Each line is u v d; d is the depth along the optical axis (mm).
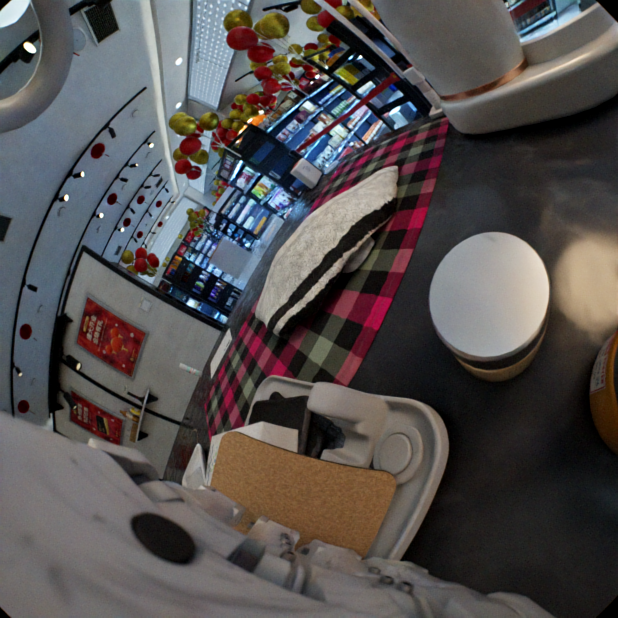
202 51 1260
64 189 1326
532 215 77
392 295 168
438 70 89
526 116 62
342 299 219
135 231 5435
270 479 87
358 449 111
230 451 98
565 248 53
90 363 1212
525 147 79
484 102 84
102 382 1283
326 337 211
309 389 187
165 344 1551
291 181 2043
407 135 267
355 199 210
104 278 1216
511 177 95
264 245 4966
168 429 1632
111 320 1290
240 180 2309
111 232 3769
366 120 2669
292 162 2002
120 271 1273
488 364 59
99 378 1266
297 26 1365
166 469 527
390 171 218
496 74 54
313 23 787
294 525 71
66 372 1063
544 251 68
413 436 82
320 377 190
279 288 254
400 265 174
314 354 213
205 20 736
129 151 2393
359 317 188
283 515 76
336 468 84
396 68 165
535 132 67
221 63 1543
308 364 213
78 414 1118
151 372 1516
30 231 1006
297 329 261
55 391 916
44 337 1985
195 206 8313
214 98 2437
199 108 2736
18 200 637
